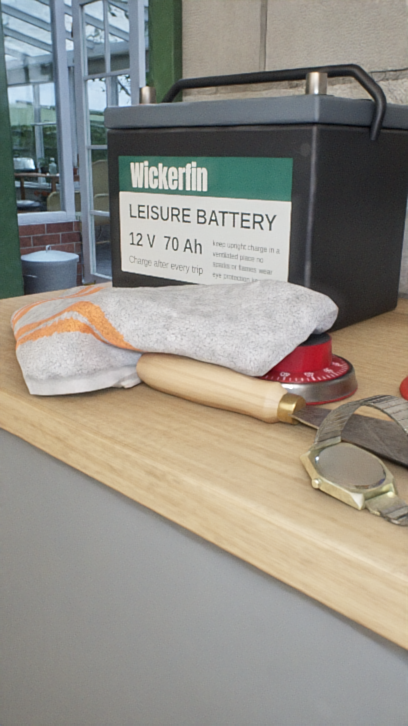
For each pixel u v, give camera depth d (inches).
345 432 13.55
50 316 17.87
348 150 20.82
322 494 11.84
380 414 15.51
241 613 13.26
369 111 21.22
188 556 14.09
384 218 23.59
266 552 11.35
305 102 19.27
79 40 165.59
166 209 23.94
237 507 11.63
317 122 19.36
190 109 22.14
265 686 13.22
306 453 12.30
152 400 16.29
